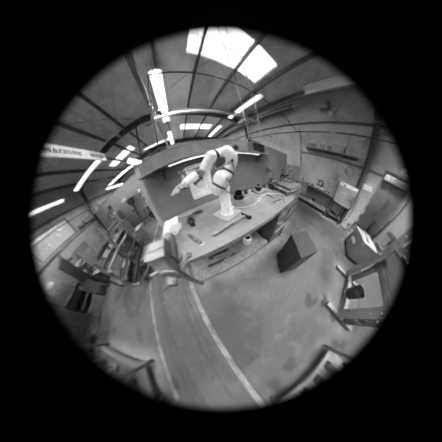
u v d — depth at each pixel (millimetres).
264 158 1076
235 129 3213
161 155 515
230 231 626
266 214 705
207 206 999
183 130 3122
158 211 834
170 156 577
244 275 1032
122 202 1995
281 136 1664
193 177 544
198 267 1089
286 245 859
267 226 1143
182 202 927
